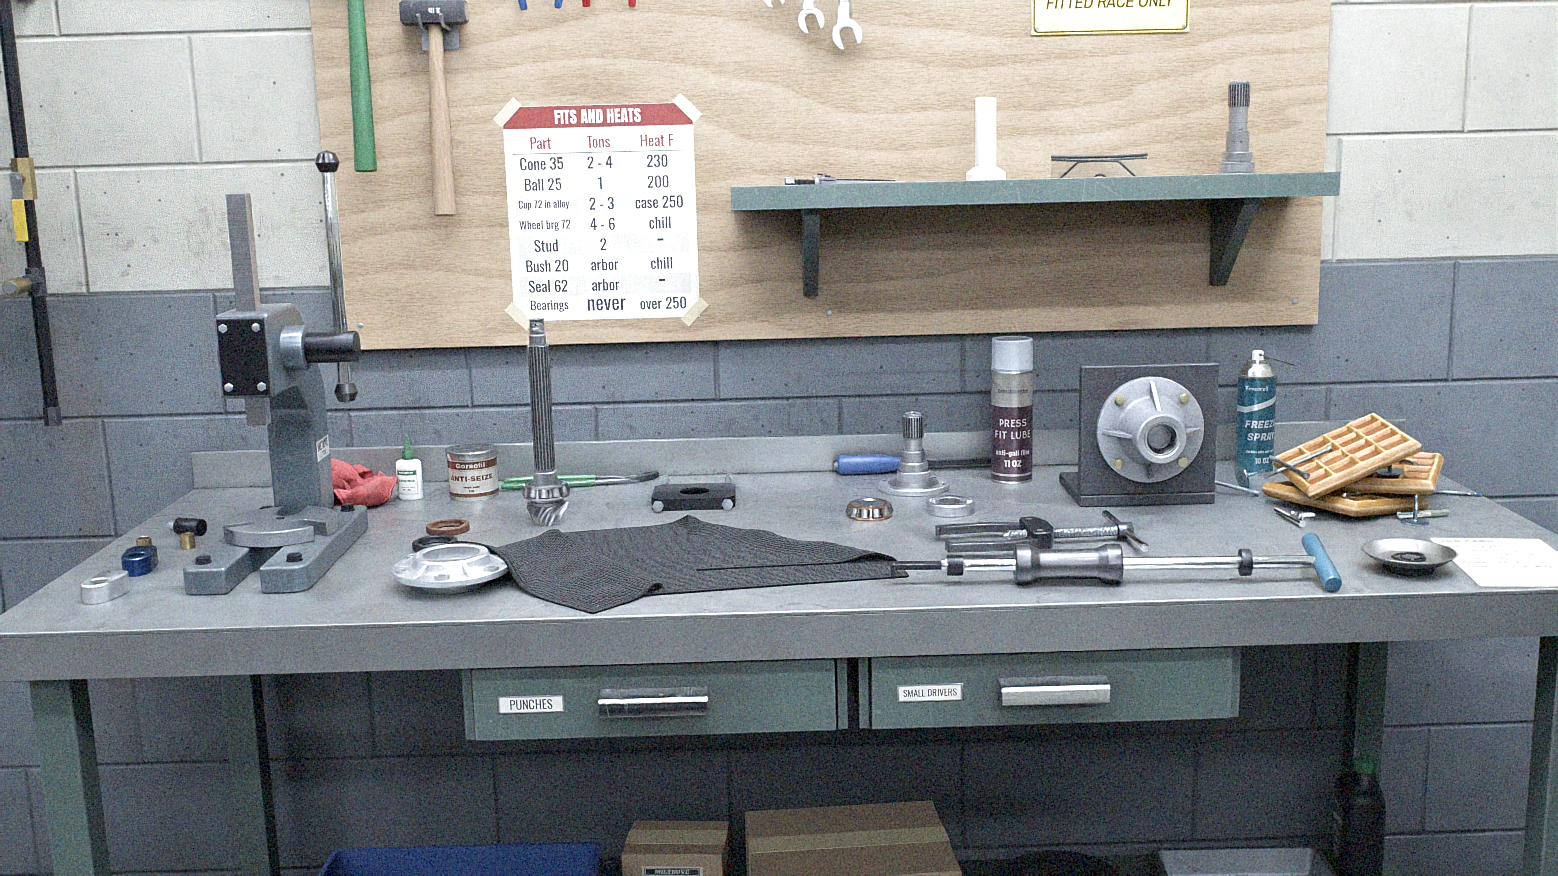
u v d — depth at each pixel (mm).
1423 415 2581
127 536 2243
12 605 2605
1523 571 1906
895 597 1869
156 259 2494
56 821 1905
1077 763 2694
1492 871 2750
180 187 2471
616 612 1838
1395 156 2495
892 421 2568
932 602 1846
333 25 2407
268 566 1942
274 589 1944
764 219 2479
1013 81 2442
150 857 2700
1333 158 2494
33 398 2535
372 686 2644
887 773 2692
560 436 2563
